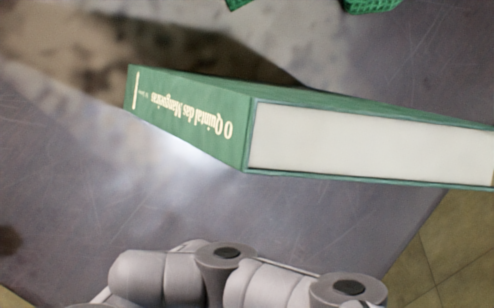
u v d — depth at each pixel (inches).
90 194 19.12
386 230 23.15
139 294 6.82
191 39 19.42
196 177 20.23
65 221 18.98
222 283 6.73
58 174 18.68
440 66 22.84
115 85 18.83
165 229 20.14
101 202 19.27
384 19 21.71
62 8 17.95
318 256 22.30
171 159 19.84
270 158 11.82
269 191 21.21
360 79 21.75
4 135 17.97
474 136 13.43
